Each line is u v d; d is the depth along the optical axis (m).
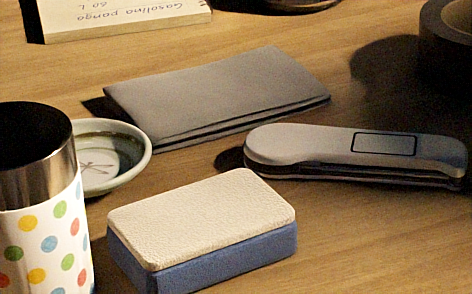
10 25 1.036
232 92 0.879
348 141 0.801
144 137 0.809
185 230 0.694
